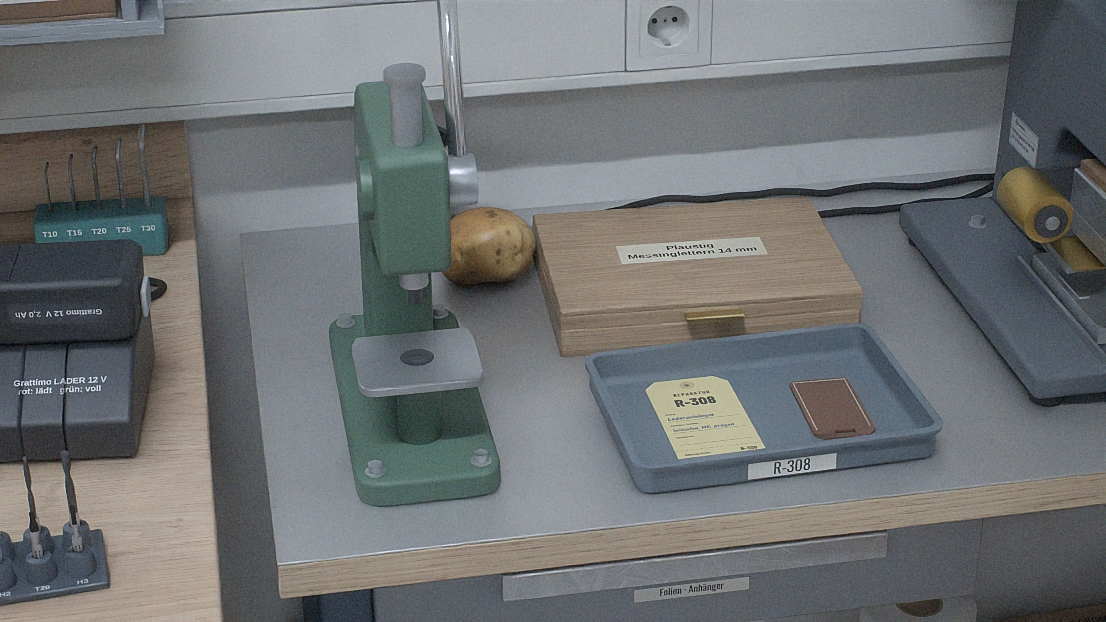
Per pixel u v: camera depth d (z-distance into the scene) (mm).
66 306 1465
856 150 1990
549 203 1957
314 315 1763
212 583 1331
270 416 1614
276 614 2128
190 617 1299
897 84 1964
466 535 1464
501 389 1648
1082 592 2317
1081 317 1653
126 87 1751
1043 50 1728
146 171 1739
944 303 1771
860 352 1682
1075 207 1679
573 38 1805
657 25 1832
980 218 1826
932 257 1800
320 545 1455
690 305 1684
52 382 1463
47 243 1514
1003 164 1839
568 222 1820
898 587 1608
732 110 1945
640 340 1694
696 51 1832
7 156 1811
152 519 1398
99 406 1454
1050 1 1704
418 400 1513
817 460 1522
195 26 1736
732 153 1967
